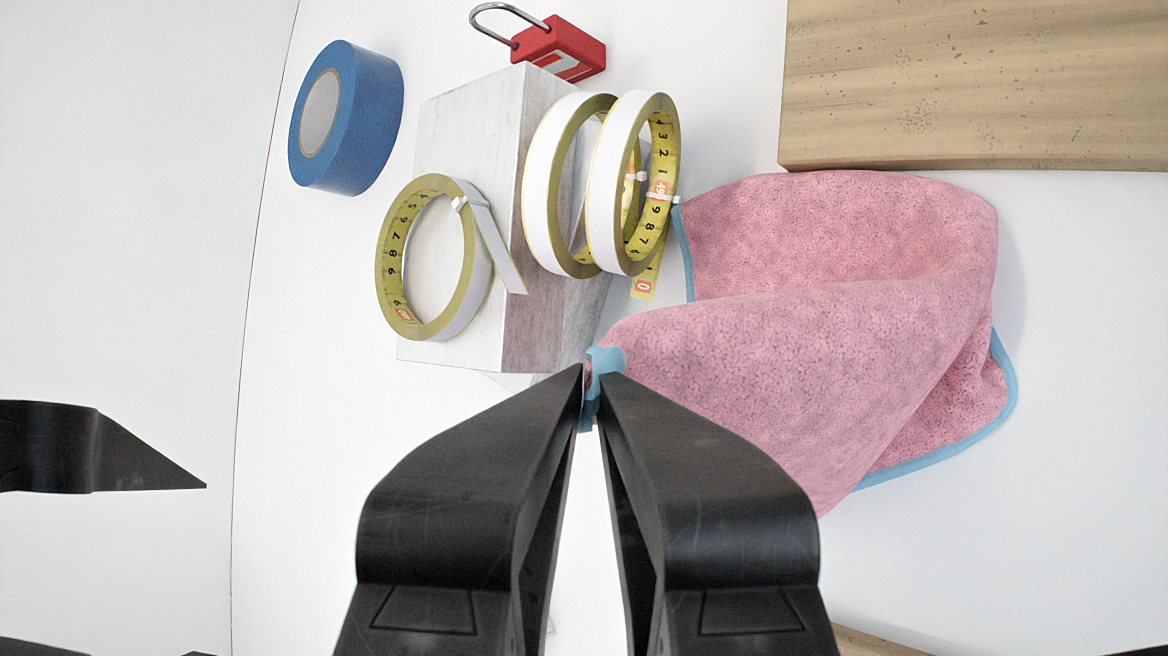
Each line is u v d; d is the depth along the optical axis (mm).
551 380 127
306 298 606
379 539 69
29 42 506
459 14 467
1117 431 178
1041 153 188
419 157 337
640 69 338
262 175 728
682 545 68
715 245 290
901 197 222
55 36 525
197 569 697
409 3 524
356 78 475
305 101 543
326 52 523
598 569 329
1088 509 182
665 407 108
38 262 544
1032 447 198
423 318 320
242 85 693
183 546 683
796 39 256
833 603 243
